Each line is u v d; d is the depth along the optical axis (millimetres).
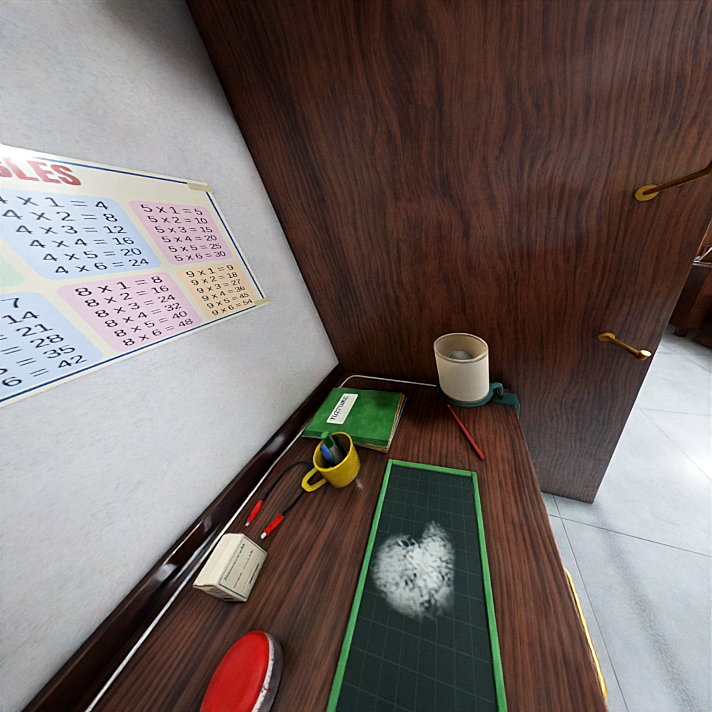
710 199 327
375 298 587
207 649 257
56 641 233
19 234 227
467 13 306
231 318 429
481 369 384
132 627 273
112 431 278
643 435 964
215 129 424
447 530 333
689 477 798
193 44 397
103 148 287
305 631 262
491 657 231
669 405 1094
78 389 256
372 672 230
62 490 242
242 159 474
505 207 405
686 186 328
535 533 322
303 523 365
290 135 448
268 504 398
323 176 469
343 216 500
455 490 382
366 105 388
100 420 270
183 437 346
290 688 229
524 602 264
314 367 647
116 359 284
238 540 295
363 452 475
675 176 326
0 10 227
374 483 412
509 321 512
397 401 588
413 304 563
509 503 360
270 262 524
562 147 345
